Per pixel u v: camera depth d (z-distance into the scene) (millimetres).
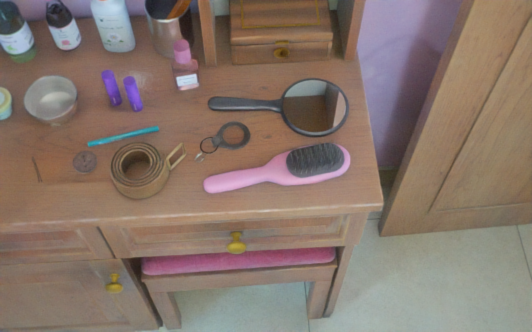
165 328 1650
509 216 1708
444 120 1255
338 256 1306
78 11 1176
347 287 1696
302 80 1084
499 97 1200
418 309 1665
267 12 1078
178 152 1033
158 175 977
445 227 1735
